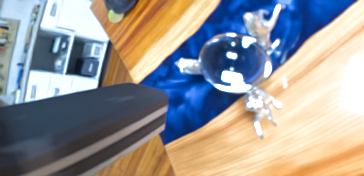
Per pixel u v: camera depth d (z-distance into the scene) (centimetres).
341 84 5.3
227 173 13.8
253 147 12.0
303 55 8.1
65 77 181.2
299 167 7.4
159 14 26.7
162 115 5.6
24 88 169.5
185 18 21.5
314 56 7.2
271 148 10.3
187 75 21.3
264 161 10.6
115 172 154.0
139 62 31.5
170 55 24.4
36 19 157.6
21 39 206.5
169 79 24.3
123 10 34.0
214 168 15.4
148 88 5.7
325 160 5.7
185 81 21.5
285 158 8.8
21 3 190.9
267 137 10.9
